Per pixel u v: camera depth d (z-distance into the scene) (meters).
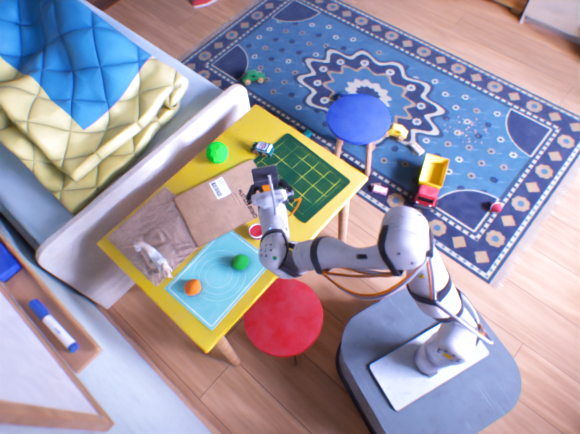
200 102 1.678
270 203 1.098
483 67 2.301
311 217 1.353
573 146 2.017
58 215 1.478
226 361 1.673
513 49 2.349
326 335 1.693
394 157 2.058
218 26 2.615
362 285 1.778
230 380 1.639
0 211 1.620
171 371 1.670
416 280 0.909
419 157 2.047
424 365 1.252
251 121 1.561
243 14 2.649
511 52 2.339
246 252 1.314
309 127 2.180
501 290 1.726
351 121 1.797
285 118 2.220
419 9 2.557
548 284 1.723
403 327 1.393
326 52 2.428
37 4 1.591
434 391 1.296
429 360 1.192
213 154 1.424
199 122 1.559
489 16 2.486
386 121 1.784
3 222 1.602
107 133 1.526
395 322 1.402
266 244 1.005
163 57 1.816
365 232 1.891
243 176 1.440
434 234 1.855
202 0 2.693
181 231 1.366
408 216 0.804
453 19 2.495
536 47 2.344
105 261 1.608
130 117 1.541
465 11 2.521
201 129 1.591
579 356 1.587
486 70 2.290
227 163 1.480
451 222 1.874
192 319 1.229
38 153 1.486
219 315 1.227
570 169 1.963
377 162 2.051
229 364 1.667
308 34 2.509
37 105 1.478
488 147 2.045
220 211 1.383
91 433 0.643
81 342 0.771
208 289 1.266
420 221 0.804
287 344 1.393
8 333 0.665
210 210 1.389
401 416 1.270
